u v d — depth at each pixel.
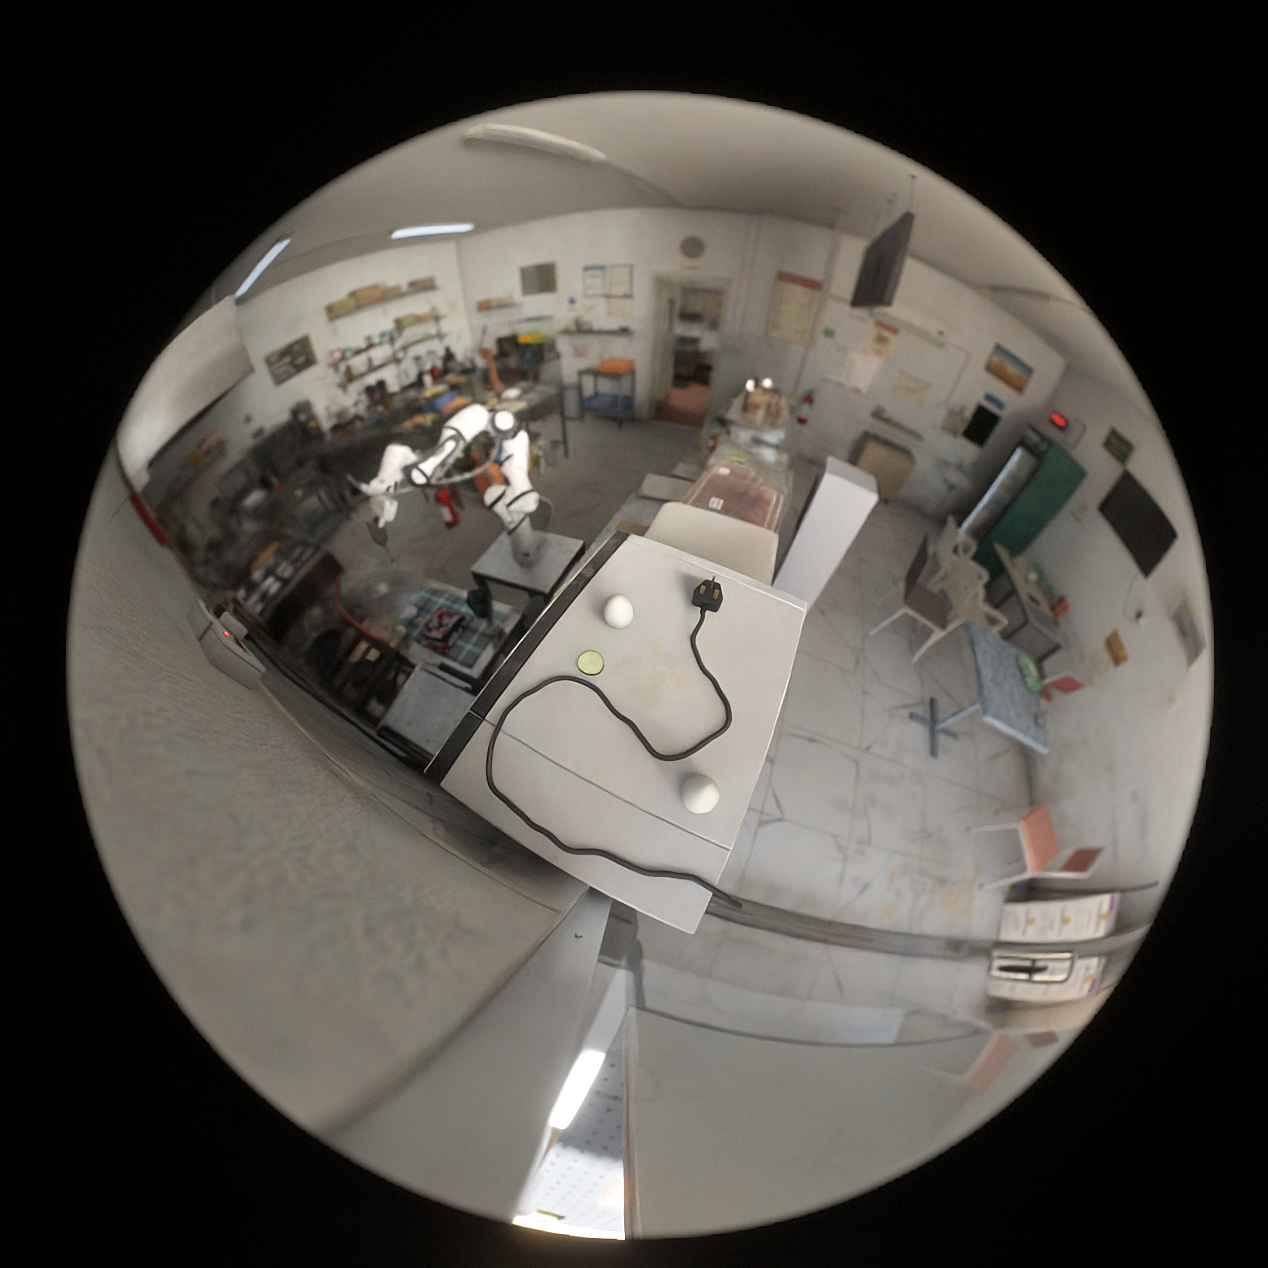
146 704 0.072
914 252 1.119
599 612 0.502
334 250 0.903
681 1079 0.348
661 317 3.128
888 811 1.694
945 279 1.281
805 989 1.199
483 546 2.732
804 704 2.064
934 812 1.671
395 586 1.363
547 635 0.478
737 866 1.564
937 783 1.772
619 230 2.093
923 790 1.753
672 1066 0.387
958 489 3.126
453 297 2.928
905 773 1.818
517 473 1.210
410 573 1.407
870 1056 0.435
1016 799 1.660
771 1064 0.426
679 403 4.903
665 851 0.339
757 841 1.631
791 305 2.379
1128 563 0.915
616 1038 0.557
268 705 0.321
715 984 1.088
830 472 1.500
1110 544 1.101
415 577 1.393
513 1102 0.055
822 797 1.753
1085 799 1.101
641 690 0.439
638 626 0.492
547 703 0.424
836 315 2.273
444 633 1.191
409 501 3.176
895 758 1.873
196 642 0.241
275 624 1.335
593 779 0.377
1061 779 1.394
